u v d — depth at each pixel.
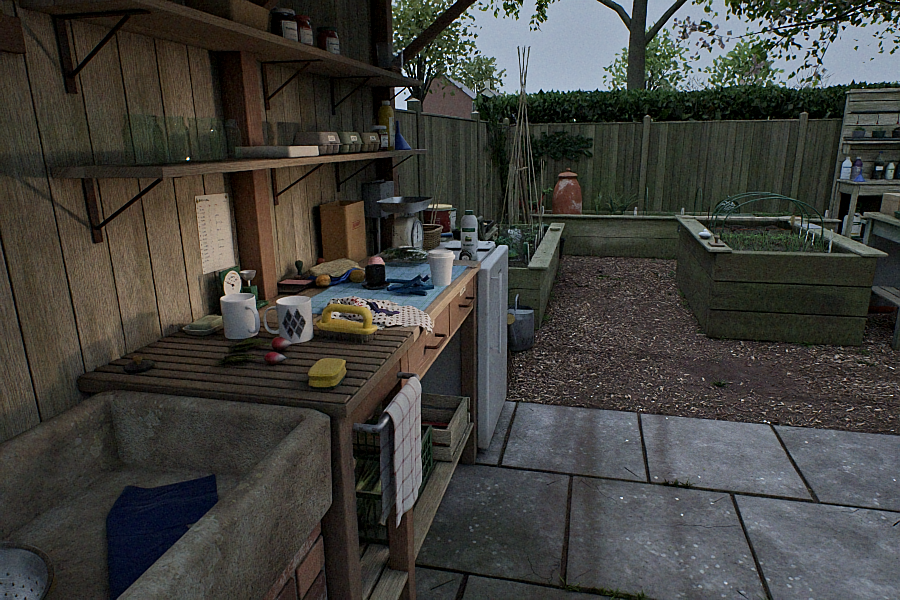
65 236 1.178
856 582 1.834
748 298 3.945
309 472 1.001
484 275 2.358
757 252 3.889
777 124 6.839
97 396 1.145
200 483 1.095
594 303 4.981
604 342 4.016
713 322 4.039
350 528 1.181
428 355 1.700
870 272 3.734
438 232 2.799
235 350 1.359
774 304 3.918
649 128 7.146
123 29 1.273
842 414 2.953
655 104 7.262
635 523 2.125
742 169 7.052
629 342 4.012
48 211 1.138
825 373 3.452
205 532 0.746
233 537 0.788
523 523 2.135
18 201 1.078
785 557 1.945
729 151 7.025
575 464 2.514
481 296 2.384
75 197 1.196
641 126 7.174
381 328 1.499
